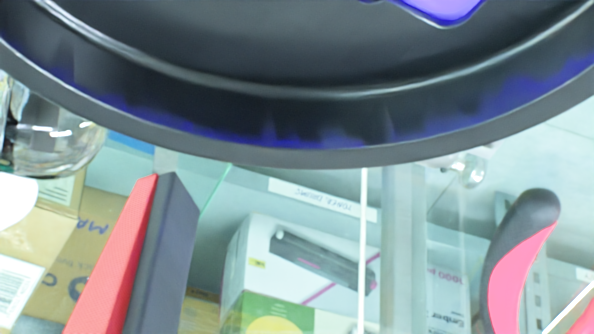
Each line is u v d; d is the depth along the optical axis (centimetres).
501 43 35.2
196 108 36.1
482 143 35.2
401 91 36.4
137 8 34.9
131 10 35.0
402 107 36.1
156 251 13.5
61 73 34.4
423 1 34.8
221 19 35.1
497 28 34.8
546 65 34.3
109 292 12.9
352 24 35.0
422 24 34.9
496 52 35.4
